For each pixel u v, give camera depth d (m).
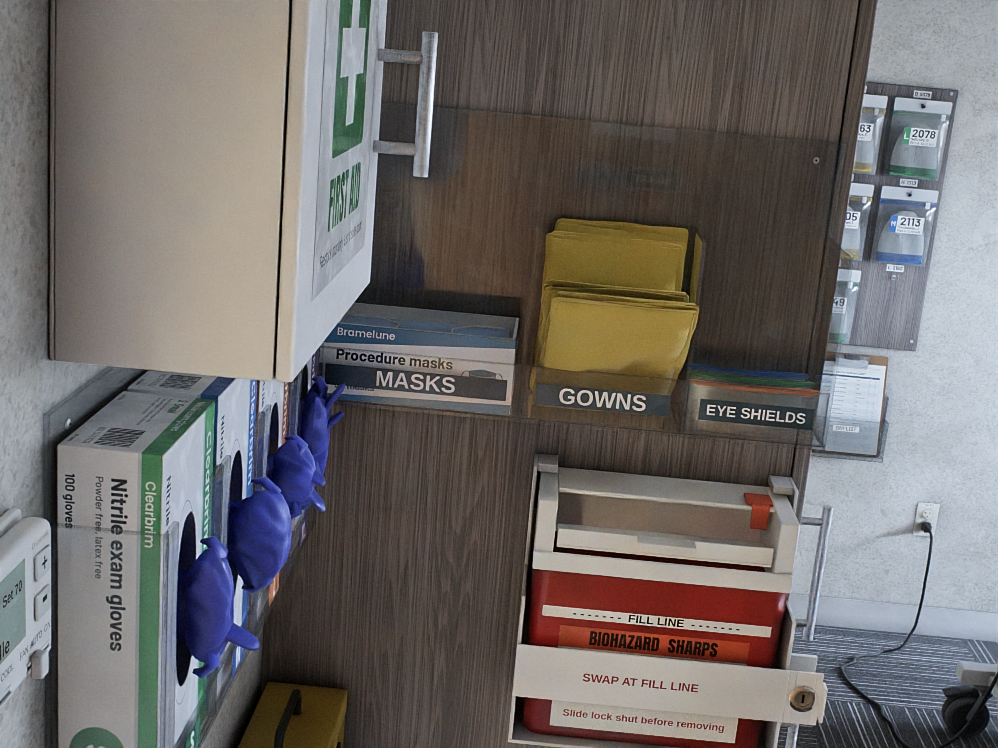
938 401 4.231
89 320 0.794
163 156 0.768
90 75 0.758
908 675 4.126
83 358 0.800
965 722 3.753
